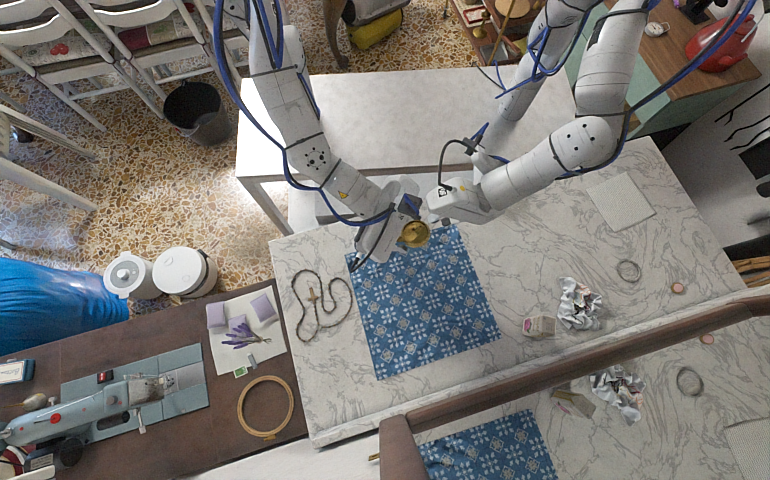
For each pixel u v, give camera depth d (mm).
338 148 1082
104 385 933
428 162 1067
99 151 2042
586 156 482
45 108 2137
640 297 858
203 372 942
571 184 956
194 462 881
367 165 1063
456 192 579
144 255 1842
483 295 857
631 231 913
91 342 972
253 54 487
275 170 1056
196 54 1781
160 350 966
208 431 903
